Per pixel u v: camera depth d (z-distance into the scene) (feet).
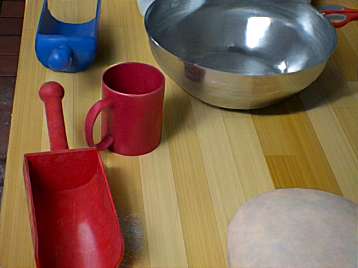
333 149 3.339
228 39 3.969
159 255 2.731
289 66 3.810
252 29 3.967
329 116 3.553
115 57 3.858
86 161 2.912
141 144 3.165
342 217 2.620
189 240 2.805
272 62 3.881
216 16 3.971
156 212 2.918
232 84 3.240
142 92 3.298
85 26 4.063
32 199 2.631
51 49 3.584
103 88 3.079
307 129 3.452
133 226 2.845
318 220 2.584
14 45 9.632
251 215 2.690
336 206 2.677
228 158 3.232
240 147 3.302
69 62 3.284
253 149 3.297
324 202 2.685
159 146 3.267
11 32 9.904
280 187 3.097
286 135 3.402
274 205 2.692
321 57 3.650
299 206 2.653
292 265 2.455
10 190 2.963
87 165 2.925
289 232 2.544
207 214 2.930
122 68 3.218
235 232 2.675
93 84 3.635
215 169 3.163
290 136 3.397
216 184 3.083
